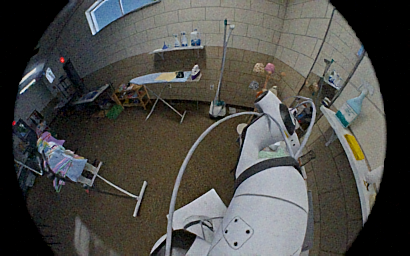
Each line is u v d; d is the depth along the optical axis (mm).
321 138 454
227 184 1243
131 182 1257
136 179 1289
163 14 840
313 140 535
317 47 338
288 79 854
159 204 1101
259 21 743
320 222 263
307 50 459
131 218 951
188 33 1093
